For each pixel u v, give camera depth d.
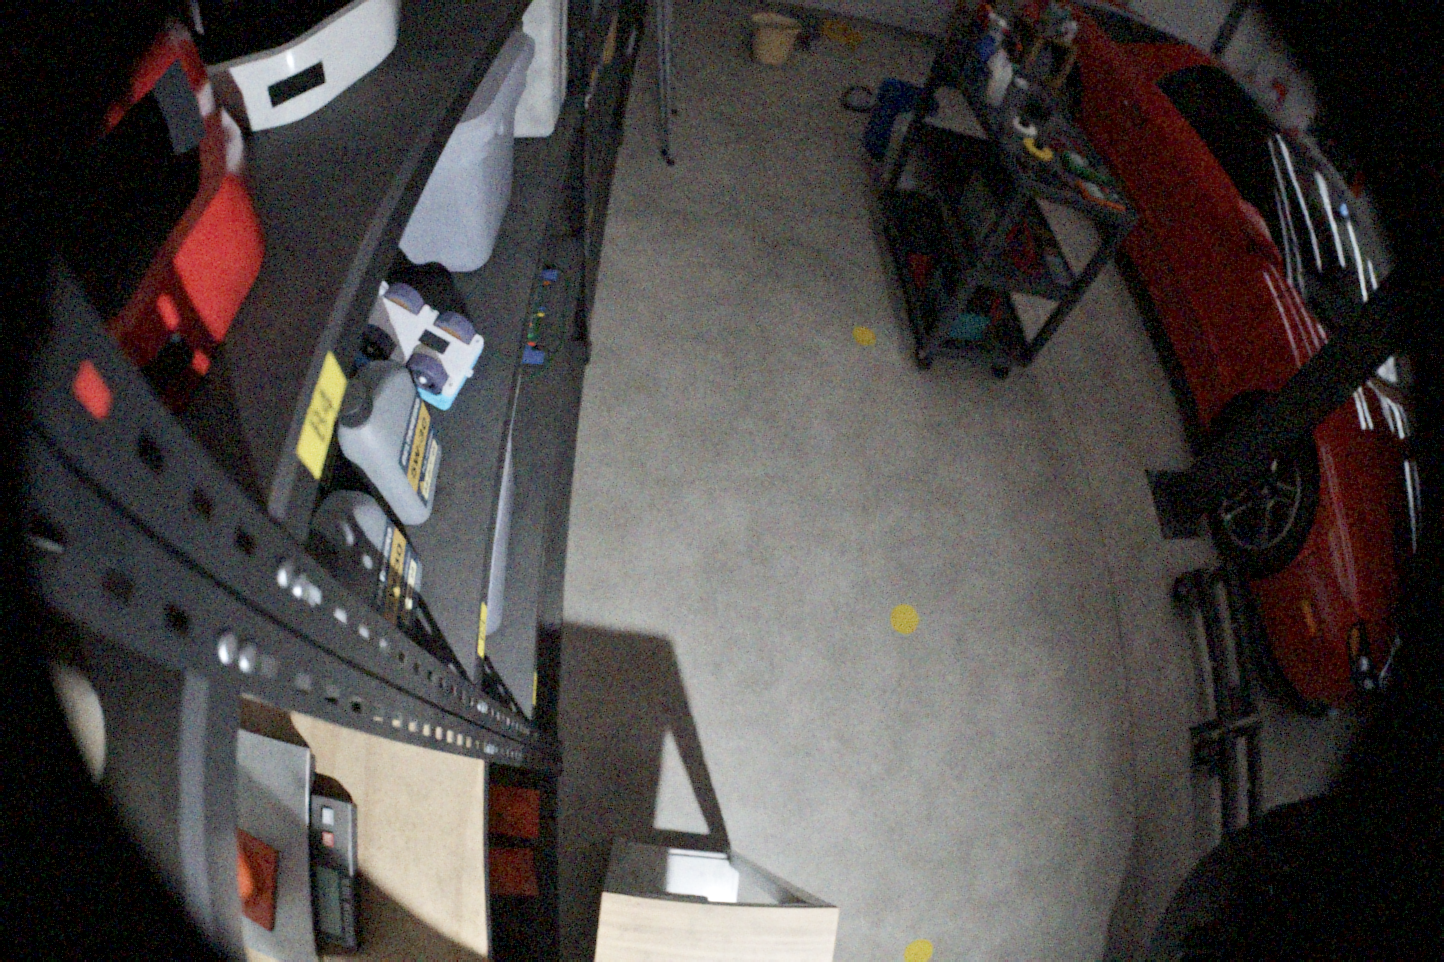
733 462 1.915
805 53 3.335
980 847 1.438
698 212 2.426
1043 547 1.924
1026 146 1.515
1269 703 1.720
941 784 1.525
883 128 2.646
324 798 0.556
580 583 1.677
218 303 0.254
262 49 0.450
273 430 0.255
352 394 0.520
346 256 0.311
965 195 1.798
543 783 1.349
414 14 0.481
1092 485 2.077
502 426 0.789
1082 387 2.303
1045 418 2.187
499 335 0.855
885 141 2.694
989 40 1.553
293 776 0.549
